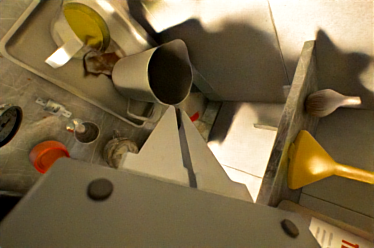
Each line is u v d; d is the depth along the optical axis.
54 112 0.372
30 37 0.342
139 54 0.392
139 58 0.374
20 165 0.363
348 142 0.467
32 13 0.328
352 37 0.321
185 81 0.448
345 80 0.417
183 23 0.458
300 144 0.303
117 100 0.488
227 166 0.641
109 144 0.451
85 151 0.451
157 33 0.540
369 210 0.393
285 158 0.276
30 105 0.360
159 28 0.515
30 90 0.357
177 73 0.461
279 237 0.057
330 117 0.517
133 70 0.379
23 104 0.352
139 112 0.545
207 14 0.402
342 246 0.212
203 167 0.091
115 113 0.464
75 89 0.409
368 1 0.265
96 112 0.456
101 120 0.468
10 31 0.305
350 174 0.284
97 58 0.435
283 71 0.472
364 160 0.433
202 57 0.560
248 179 0.576
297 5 0.309
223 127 0.726
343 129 0.486
